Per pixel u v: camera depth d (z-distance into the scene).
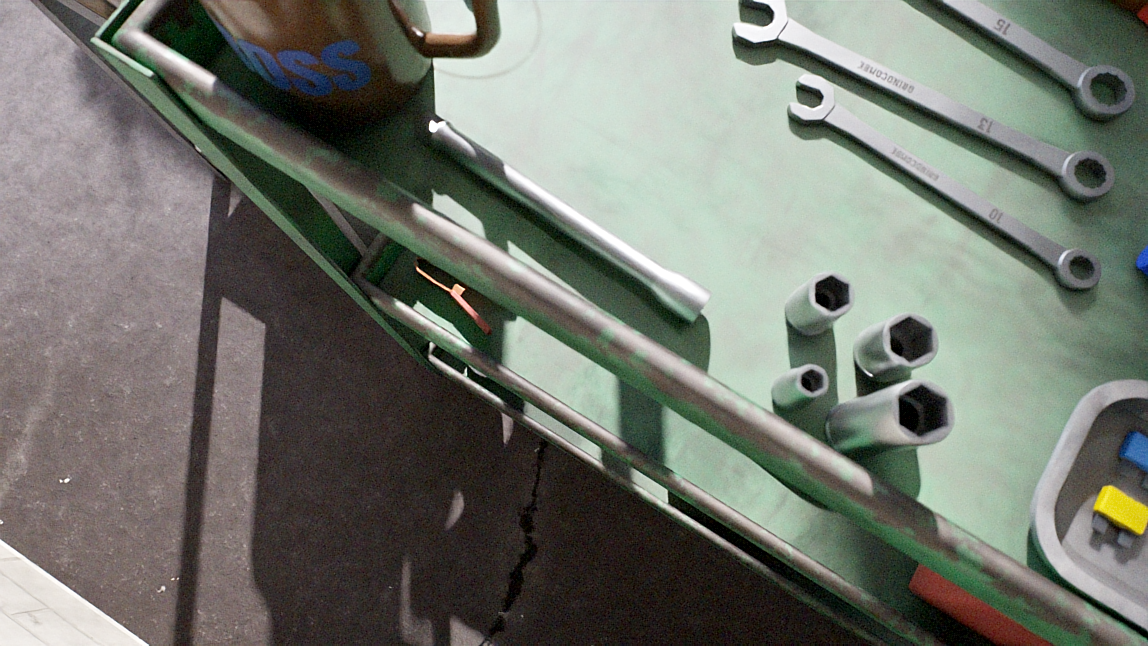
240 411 1.124
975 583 0.282
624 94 0.348
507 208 0.336
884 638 0.940
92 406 1.124
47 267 1.168
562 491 1.104
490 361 0.623
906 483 0.312
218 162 0.401
